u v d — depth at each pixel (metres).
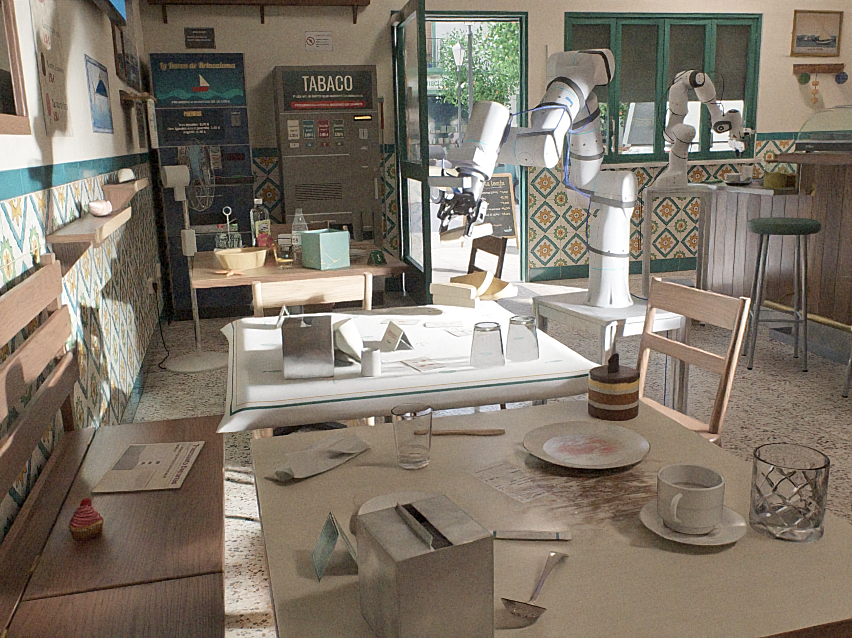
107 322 3.153
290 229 4.160
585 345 4.681
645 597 0.839
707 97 4.987
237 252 3.172
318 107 5.565
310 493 1.109
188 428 2.210
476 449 1.248
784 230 3.905
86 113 3.053
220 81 5.365
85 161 2.942
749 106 6.902
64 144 2.586
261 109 5.932
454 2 6.101
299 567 0.918
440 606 0.743
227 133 5.445
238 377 1.662
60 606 1.371
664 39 6.593
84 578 1.458
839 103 7.071
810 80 6.956
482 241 3.544
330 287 2.510
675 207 6.904
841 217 4.308
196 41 5.728
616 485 1.105
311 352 1.629
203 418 2.287
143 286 4.462
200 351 4.496
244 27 5.787
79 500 1.780
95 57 3.392
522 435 1.300
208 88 5.357
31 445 1.653
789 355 4.358
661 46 6.599
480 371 1.648
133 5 5.184
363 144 5.692
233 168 5.502
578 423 1.303
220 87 5.373
